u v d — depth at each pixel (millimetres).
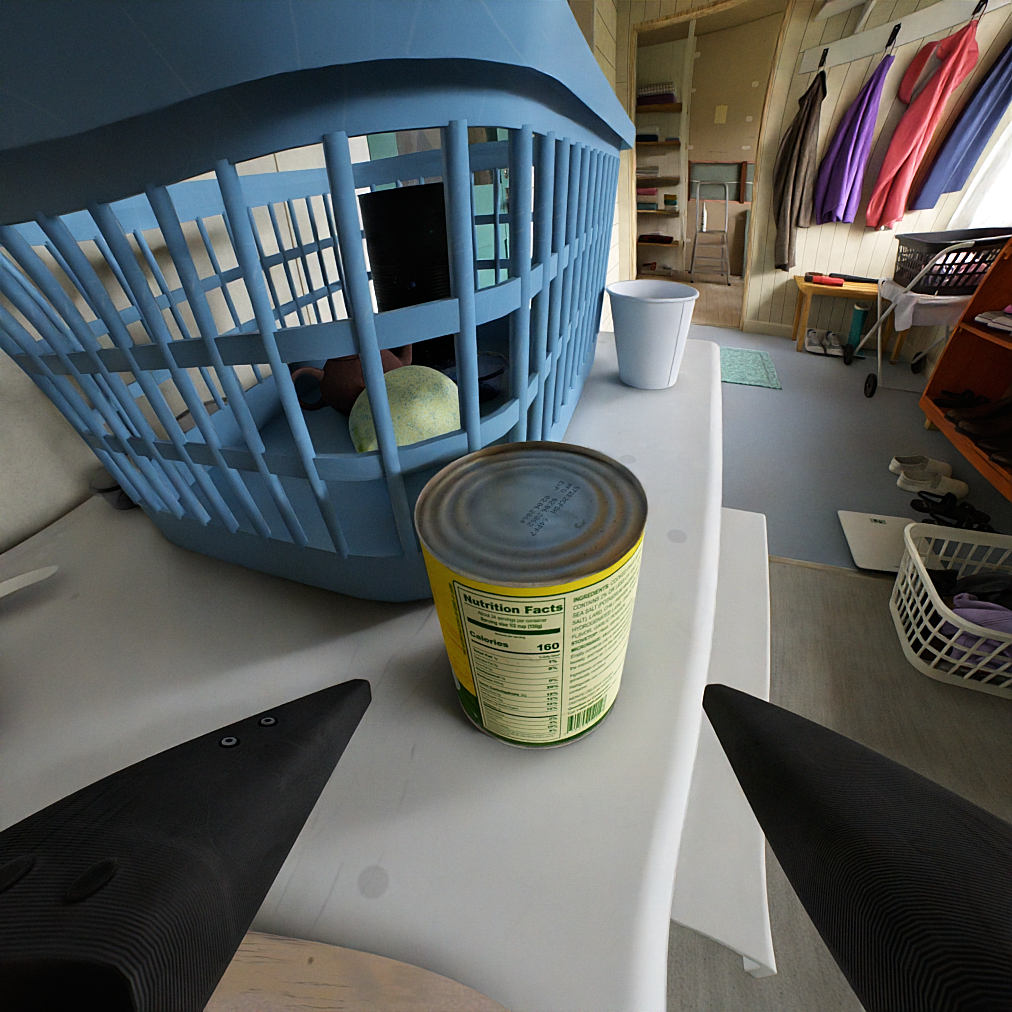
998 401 1608
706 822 164
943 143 2145
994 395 1811
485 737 194
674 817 157
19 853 55
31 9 89
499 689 164
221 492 369
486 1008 110
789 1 2135
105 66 91
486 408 442
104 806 61
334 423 450
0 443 380
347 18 80
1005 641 805
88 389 212
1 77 101
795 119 2305
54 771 183
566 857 148
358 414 329
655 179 4664
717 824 163
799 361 2696
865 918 51
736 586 268
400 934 131
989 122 2079
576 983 118
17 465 394
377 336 151
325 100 100
